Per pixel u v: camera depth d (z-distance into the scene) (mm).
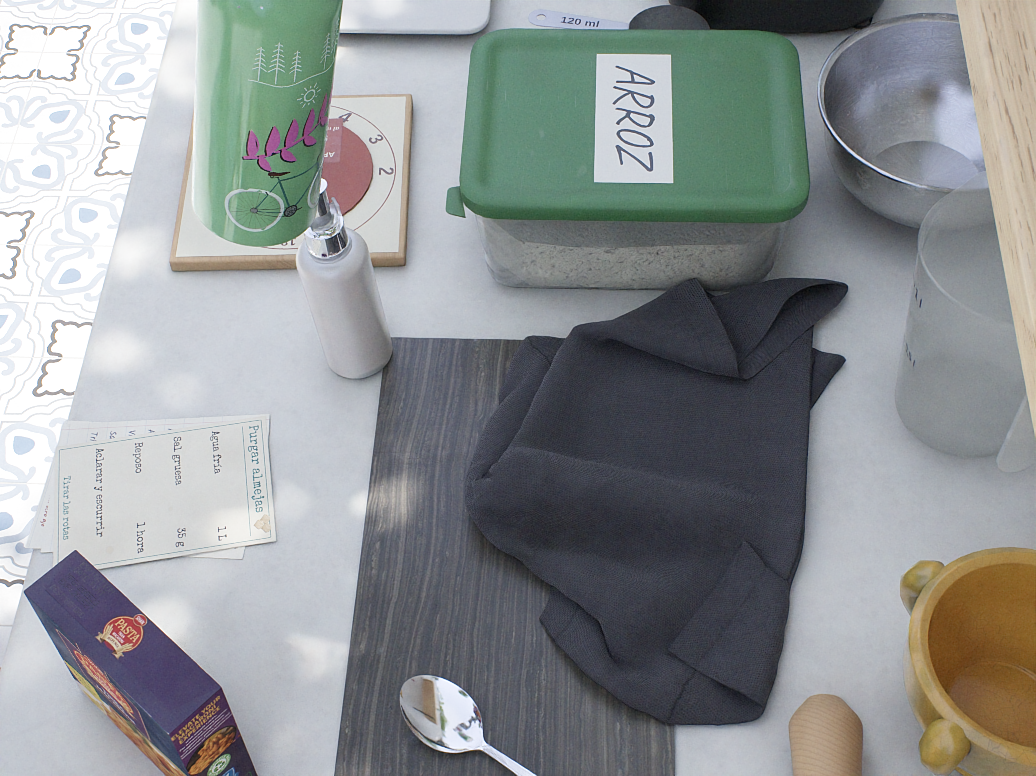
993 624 952
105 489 1071
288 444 1092
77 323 2119
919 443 1079
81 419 1109
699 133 1113
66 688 986
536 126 1121
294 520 1055
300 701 976
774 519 1036
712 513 1020
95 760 957
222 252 1183
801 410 1083
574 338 1105
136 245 1206
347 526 1051
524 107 1133
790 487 1048
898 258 1179
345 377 1125
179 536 1047
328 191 1216
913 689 887
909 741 951
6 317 2128
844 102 1223
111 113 2360
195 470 1078
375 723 964
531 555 1009
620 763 944
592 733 956
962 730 852
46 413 2031
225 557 1038
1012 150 555
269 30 763
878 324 1142
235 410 1110
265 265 1183
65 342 2100
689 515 1017
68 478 1077
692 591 1001
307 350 1141
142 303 1171
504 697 972
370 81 1309
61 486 1073
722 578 1013
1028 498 1051
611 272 1144
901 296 1157
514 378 1104
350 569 1031
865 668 980
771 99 1131
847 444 1080
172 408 1113
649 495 1016
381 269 1186
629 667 978
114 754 959
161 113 1292
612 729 957
